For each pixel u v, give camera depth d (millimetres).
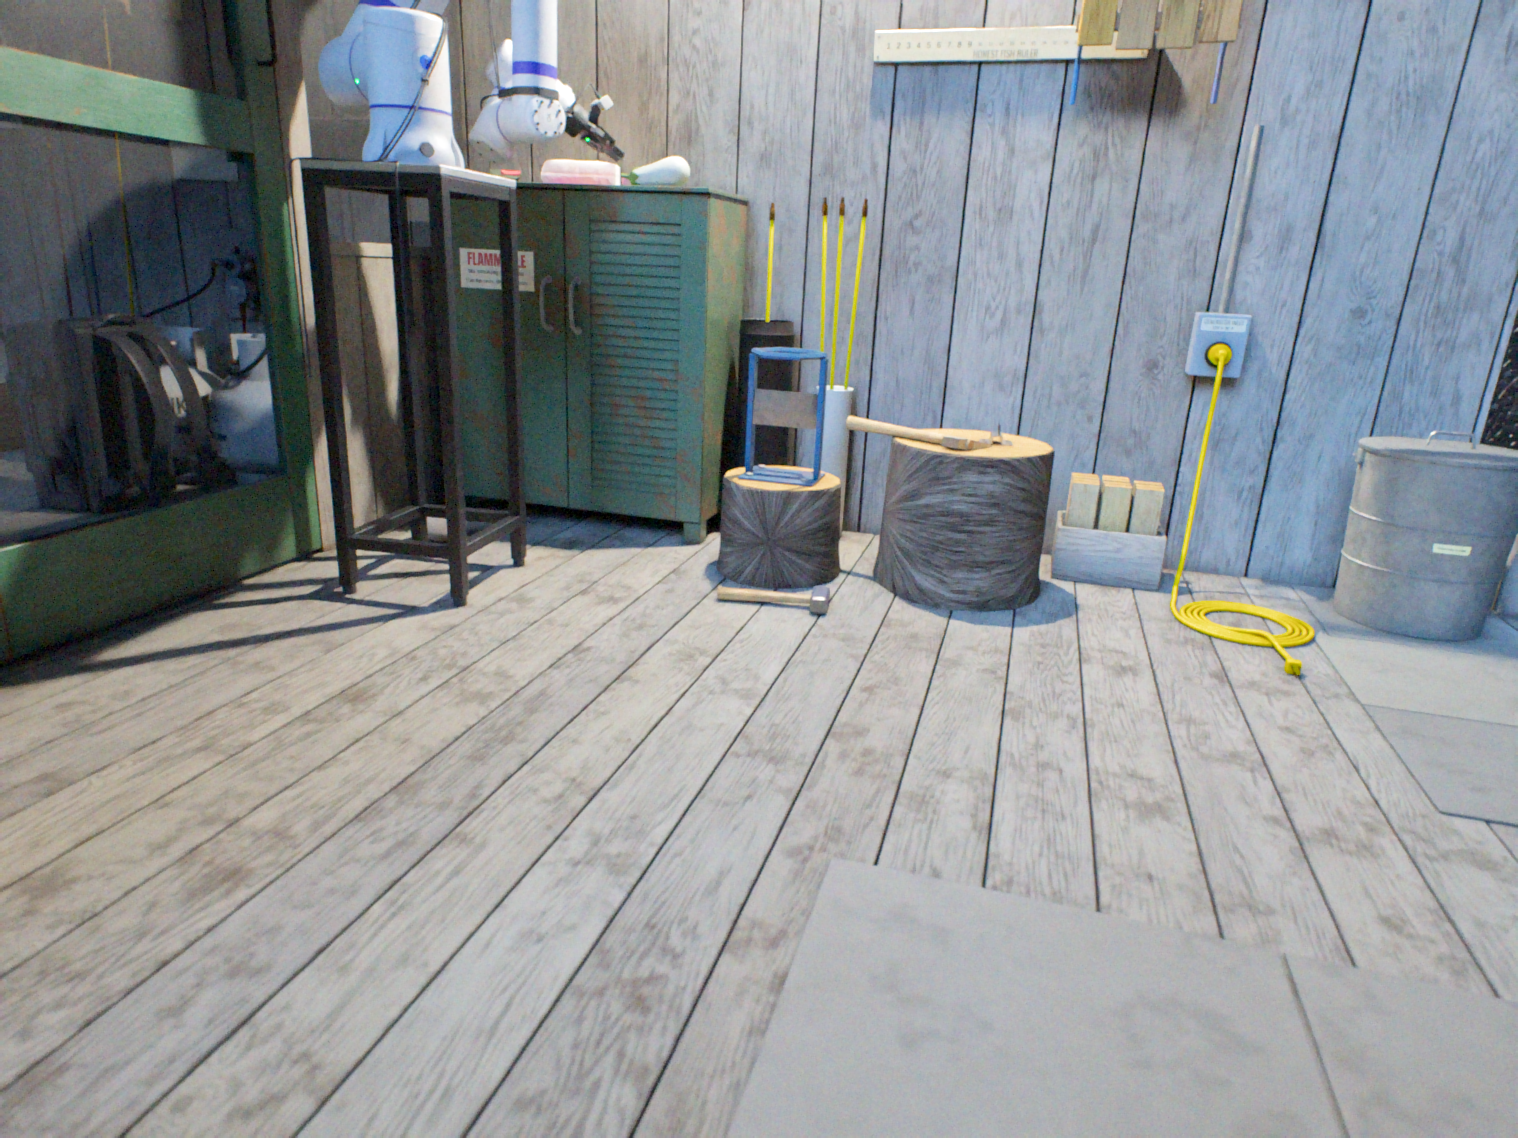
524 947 1113
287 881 1210
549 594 2263
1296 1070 988
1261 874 1317
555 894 1206
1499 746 1712
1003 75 2470
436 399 2875
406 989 1044
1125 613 2311
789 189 2692
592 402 2672
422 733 1589
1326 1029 1044
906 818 1406
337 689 1733
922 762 1568
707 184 2751
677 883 1237
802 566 2379
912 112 2551
